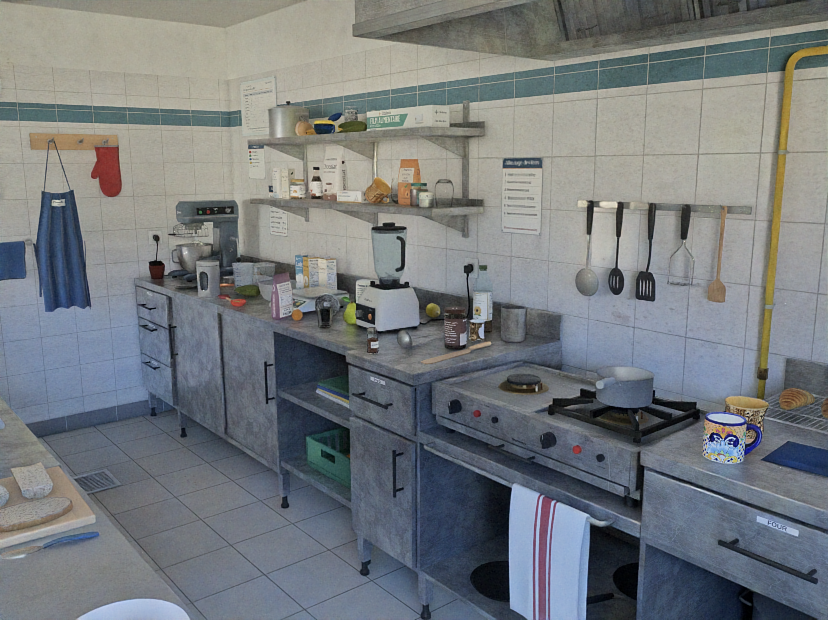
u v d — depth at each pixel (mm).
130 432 4476
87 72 4283
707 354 2424
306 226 4279
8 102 4054
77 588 1199
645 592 1852
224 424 3874
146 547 3117
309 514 3403
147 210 4614
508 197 3021
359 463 2746
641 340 2614
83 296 4368
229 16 4396
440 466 2561
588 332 2792
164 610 1117
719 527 1633
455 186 3261
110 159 4366
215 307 3698
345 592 2777
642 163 2524
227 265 4602
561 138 2778
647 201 2527
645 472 1766
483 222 3153
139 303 4574
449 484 2602
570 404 2129
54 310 4306
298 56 4122
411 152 3466
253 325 3499
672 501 1718
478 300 2968
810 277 2143
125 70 4412
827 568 1461
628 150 2560
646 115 2490
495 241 3112
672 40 2322
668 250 2488
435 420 2514
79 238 4343
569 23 2508
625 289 2640
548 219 2875
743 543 1593
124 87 4423
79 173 4335
